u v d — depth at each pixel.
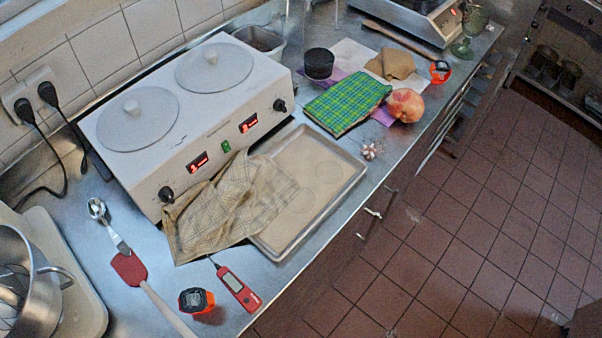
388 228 1.657
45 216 0.626
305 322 1.382
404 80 0.961
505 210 1.714
